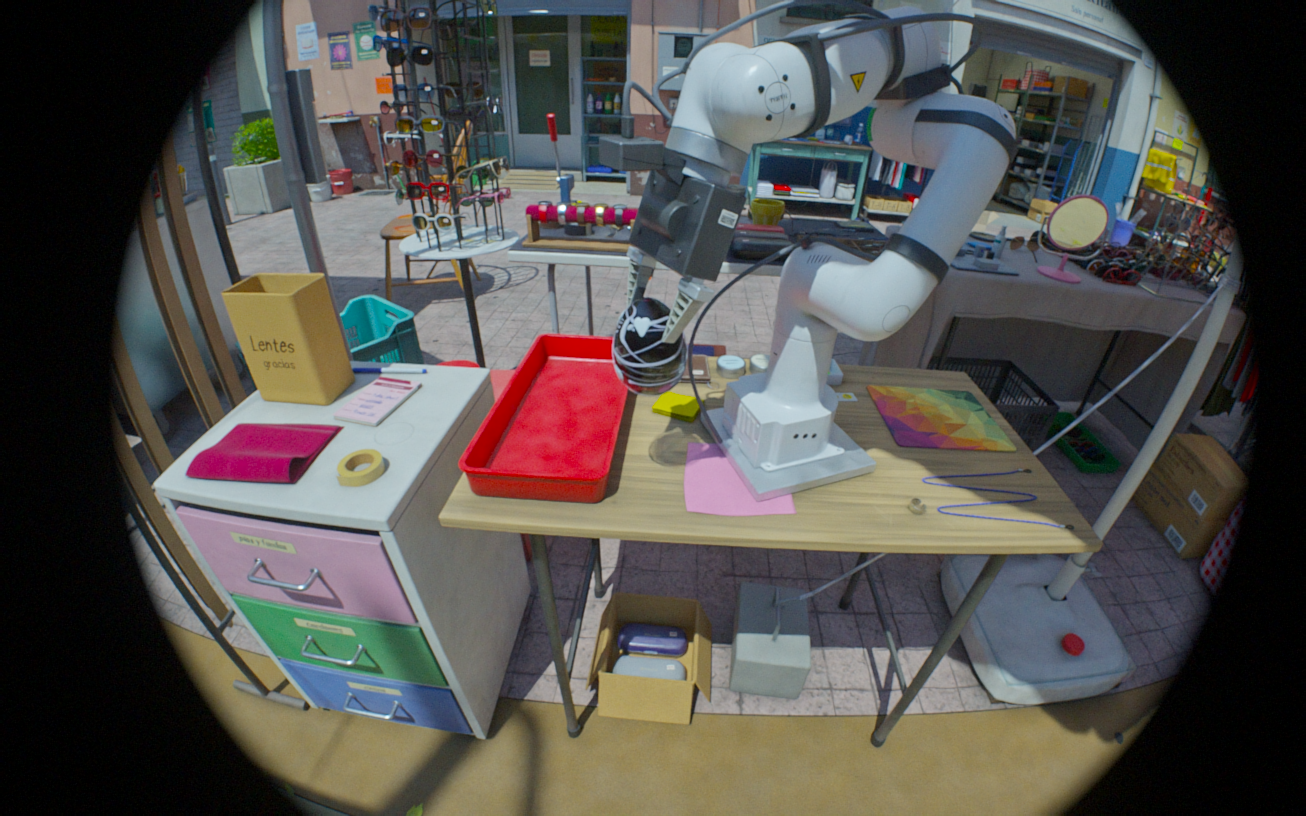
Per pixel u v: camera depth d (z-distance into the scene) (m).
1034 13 4.576
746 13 4.799
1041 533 0.599
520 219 4.617
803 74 0.377
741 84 0.371
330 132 5.440
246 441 0.679
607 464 0.605
